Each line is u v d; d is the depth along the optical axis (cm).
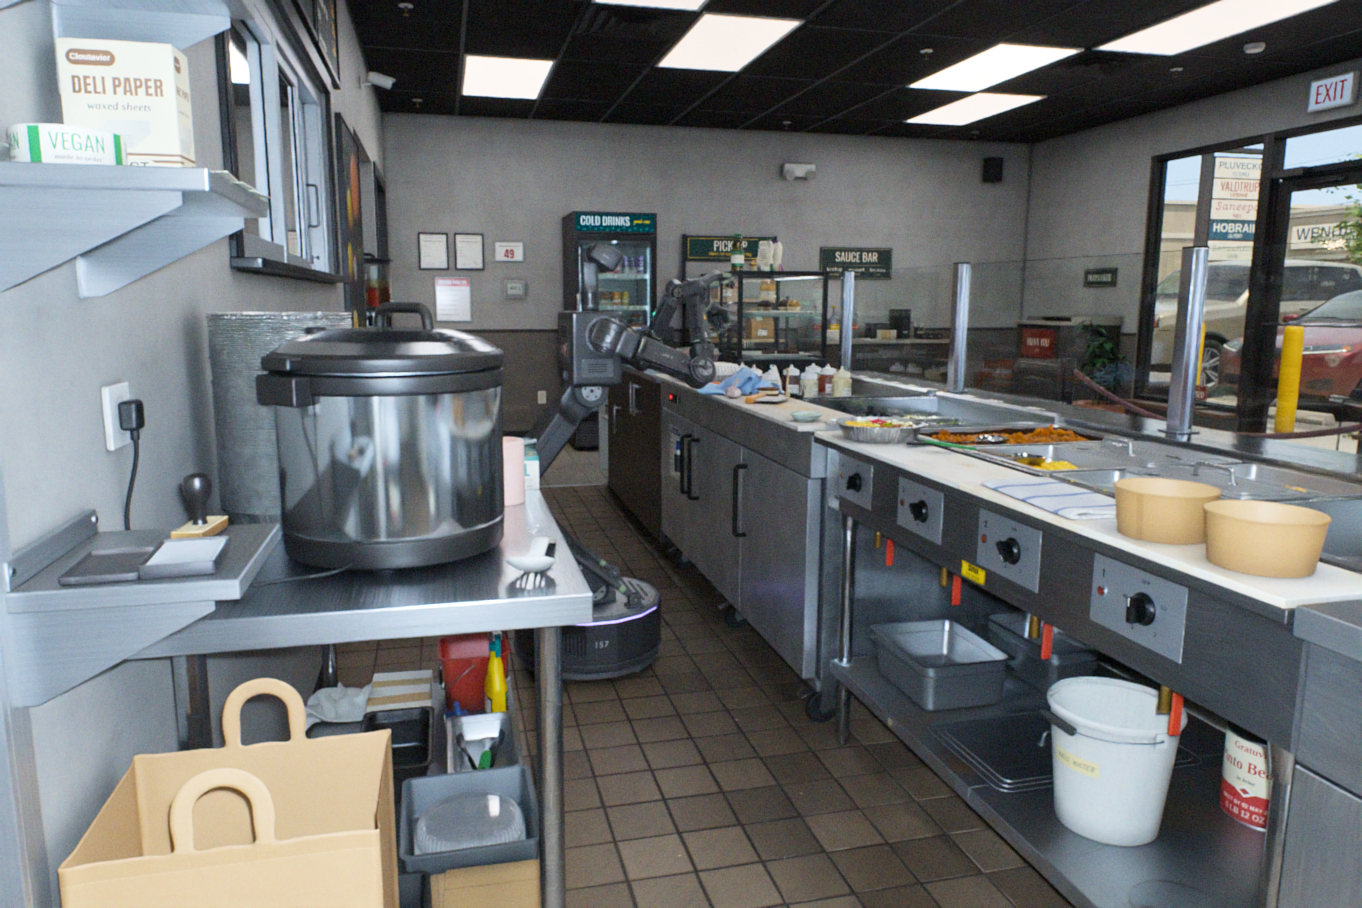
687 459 377.9
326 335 141.4
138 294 137.4
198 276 171.7
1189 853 175.9
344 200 420.5
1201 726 228.4
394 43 565.5
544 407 844.7
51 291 106.8
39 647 93.8
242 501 163.8
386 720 239.7
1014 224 927.3
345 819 128.7
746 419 317.1
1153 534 140.5
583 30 534.8
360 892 105.3
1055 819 187.2
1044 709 183.9
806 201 872.4
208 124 183.5
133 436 125.9
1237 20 508.7
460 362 140.9
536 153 807.8
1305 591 117.5
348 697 260.9
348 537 139.0
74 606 93.0
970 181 908.6
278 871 102.7
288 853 102.7
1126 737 172.3
